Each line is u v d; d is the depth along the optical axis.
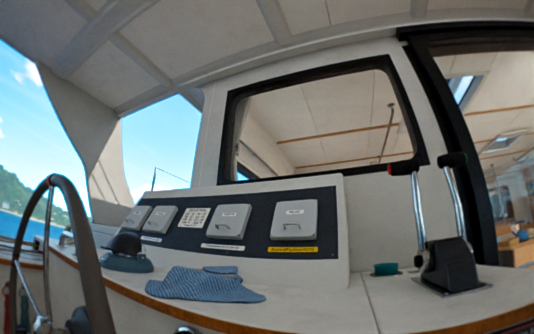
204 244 0.610
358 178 0.717
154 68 1.186
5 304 0.348
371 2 0.763
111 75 1.227
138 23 0.893
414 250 0.547
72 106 1.253
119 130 1.652
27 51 0.878
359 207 0.678
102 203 1.415
